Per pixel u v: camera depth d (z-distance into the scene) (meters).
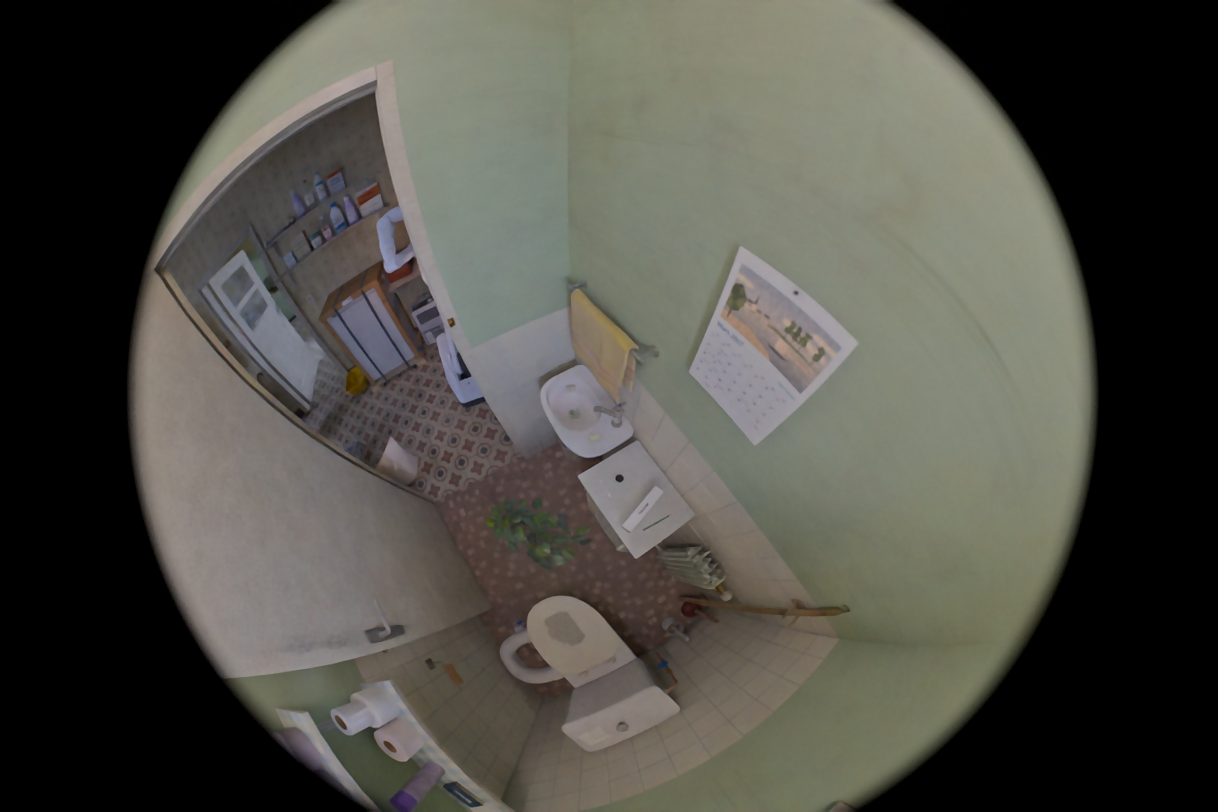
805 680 0.292
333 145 0.488
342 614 0.267
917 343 0.158
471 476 1.670
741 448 0.544
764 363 0.383
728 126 0.210
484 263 0.663
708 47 0.116
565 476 1.738
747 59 0.104
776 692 0.318
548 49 0.218
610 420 1.046
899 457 0.214
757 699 0.334
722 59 0.123
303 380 1.707
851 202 0.156
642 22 0.115
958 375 0.113
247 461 0.193
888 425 0.225
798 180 0.194
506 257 0.692
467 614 0.878
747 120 0.183
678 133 0.275
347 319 1.339
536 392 1.294
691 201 0.351
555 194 0.612
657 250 0.485
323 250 1.034
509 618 1.167
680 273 0.468
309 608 0.176
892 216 0.121
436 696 0.357
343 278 1.351
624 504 0.909
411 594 0.636
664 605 1.287
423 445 1.748
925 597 0.132
